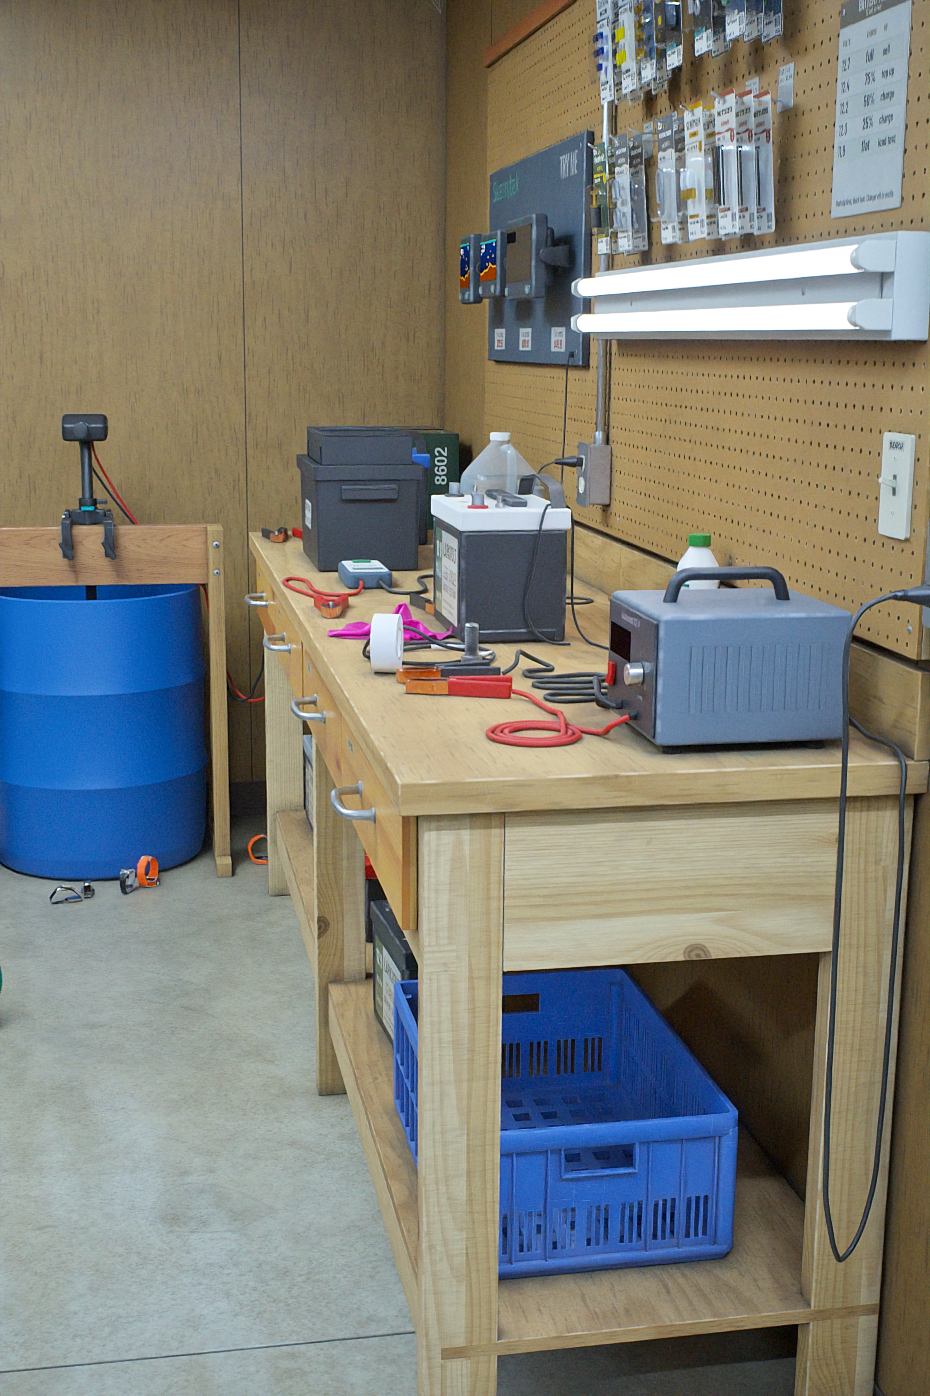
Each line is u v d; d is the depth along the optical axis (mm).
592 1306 2044
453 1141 1908
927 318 1812
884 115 1895
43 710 4230
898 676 1928
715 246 2468
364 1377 2269
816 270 1914
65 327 4587
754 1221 2246
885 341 1923
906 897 1951
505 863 1851
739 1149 2447
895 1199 2024
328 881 3035
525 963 1879
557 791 1823
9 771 4317
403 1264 2229
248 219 4617
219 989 3626
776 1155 2412
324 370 4738
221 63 4521
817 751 1937
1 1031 3395
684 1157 2104
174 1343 2342
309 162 4615
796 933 1934
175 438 4701
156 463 4705
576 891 1873
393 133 4640
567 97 3267
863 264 1787
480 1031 1886
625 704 2001
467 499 2729
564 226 3248
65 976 3691
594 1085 2624
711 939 1915
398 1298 2458
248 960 3797
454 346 4641
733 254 2277
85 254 4558
